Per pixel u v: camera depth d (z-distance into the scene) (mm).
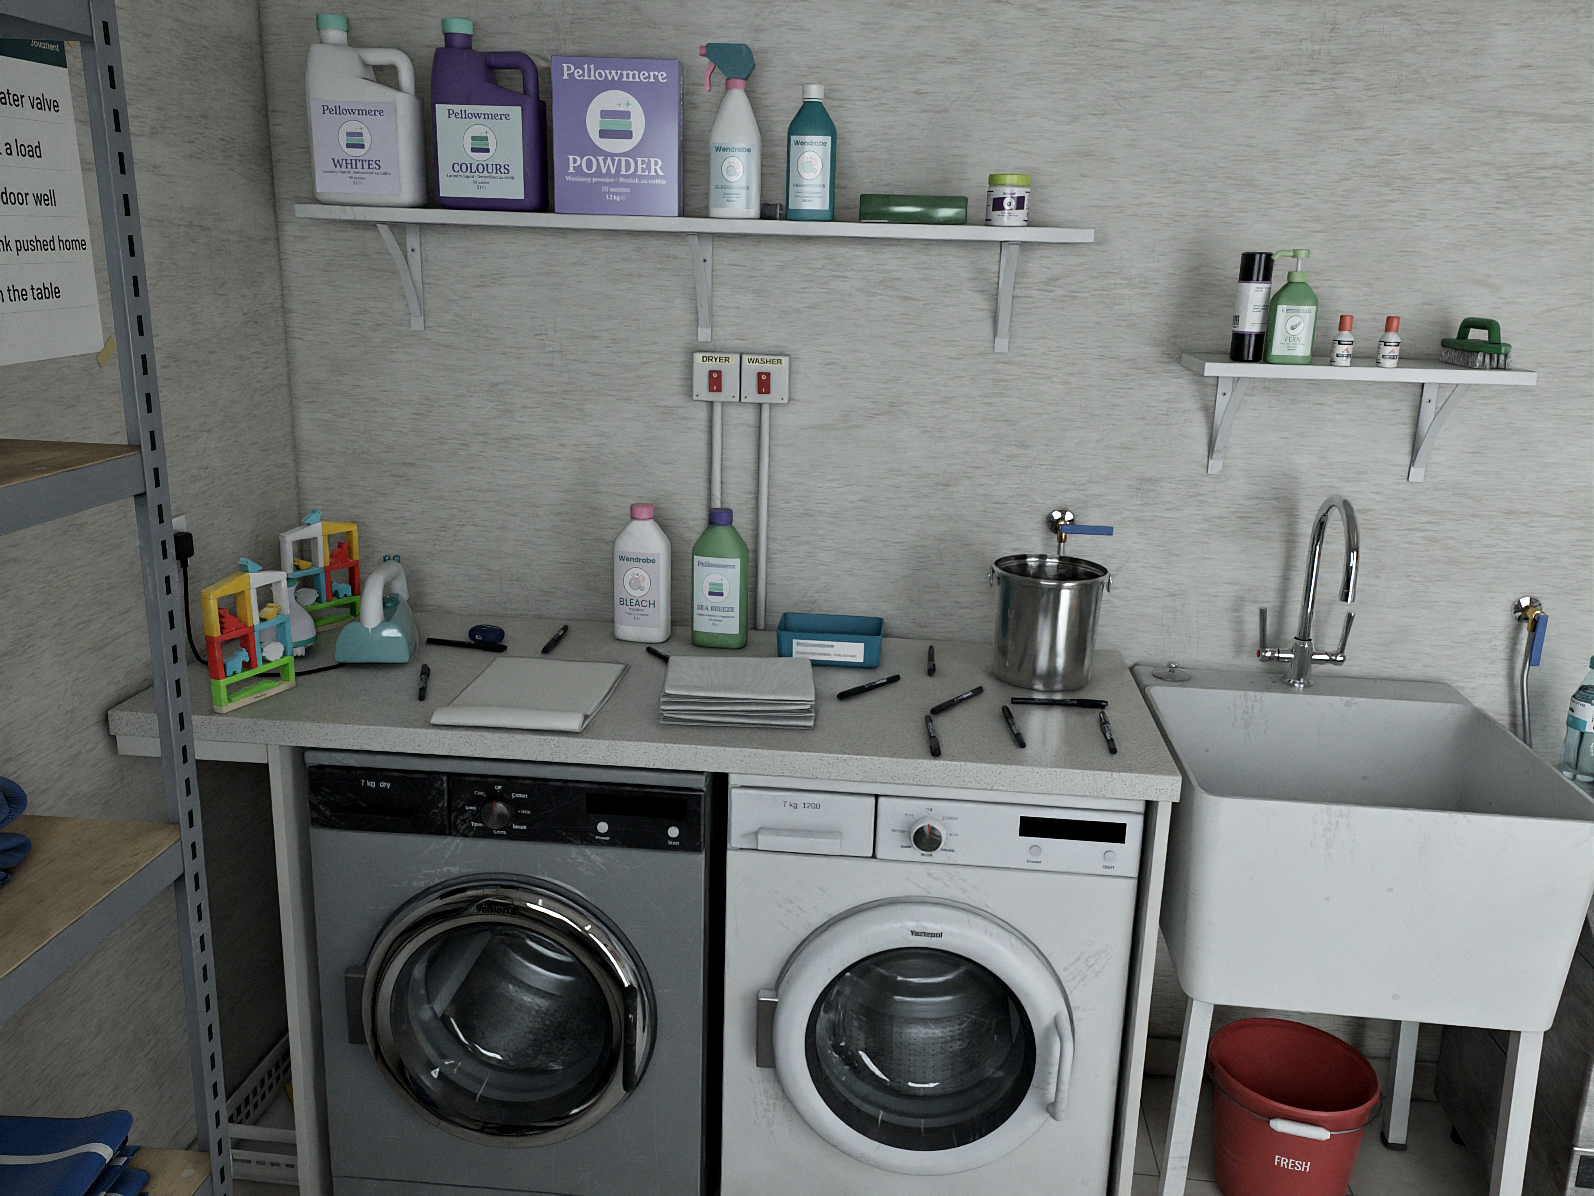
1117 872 1876
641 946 1962
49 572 1796
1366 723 2280
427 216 2139
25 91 1708
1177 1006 2602
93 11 1216
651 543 2256
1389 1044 2579
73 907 1282
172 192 2041
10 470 1195
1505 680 2373
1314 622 2378
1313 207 2198
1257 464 2315
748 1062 2019
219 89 2161
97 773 1926
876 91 2214
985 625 2437
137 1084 2079
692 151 2267
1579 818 1893
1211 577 2374
